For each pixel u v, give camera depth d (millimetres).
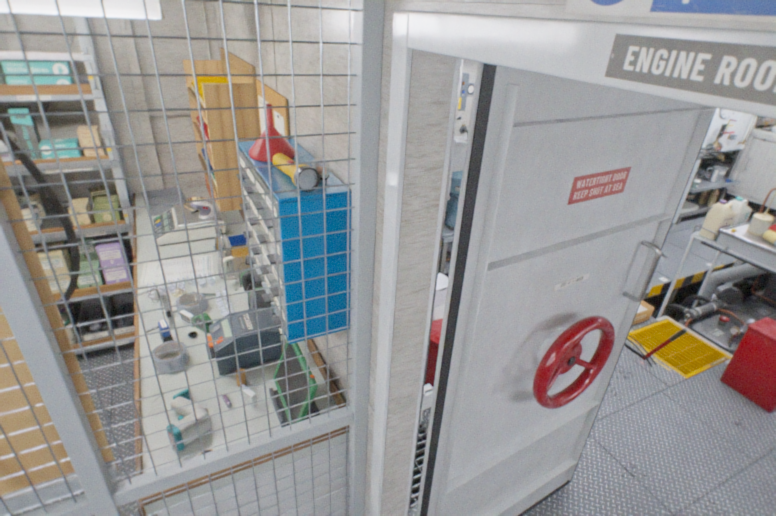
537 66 460
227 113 1701
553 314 1362
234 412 1358
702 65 322
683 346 3226
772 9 287
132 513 1948
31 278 717
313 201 979
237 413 1356
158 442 1251
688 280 4062
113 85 2524
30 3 1242
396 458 1173
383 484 1201
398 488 1245
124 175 2706
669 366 3016
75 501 926
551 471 1964
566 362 1391
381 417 1079
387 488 1219
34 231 2283
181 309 1735
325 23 984
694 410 2677
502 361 1323
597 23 392
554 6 443
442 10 604
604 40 388
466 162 899
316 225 1009
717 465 2345
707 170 5271
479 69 815
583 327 1284
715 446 2453
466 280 1064
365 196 888
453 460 1435
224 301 1856
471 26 539
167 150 2799
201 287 1933
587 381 1471
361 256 951
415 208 827
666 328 3398
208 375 1485
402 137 747
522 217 1071
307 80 1164
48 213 2574
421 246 876
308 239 1017
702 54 321
